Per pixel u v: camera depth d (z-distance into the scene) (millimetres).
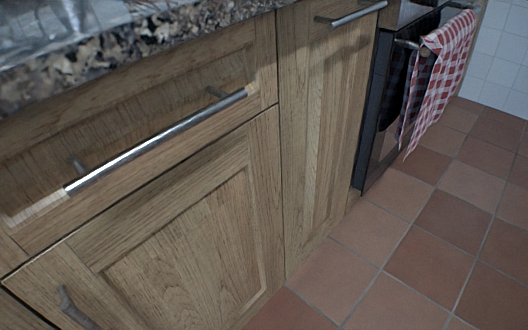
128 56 220
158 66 285
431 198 1214
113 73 256
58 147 251
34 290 279
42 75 182
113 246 336
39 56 176
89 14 245
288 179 583
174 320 500
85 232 300
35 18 269
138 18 214
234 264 570
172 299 468
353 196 966
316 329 868
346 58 560
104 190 298
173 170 356
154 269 406
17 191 234
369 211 1187
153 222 367
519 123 1566
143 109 297
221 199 456
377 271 993
